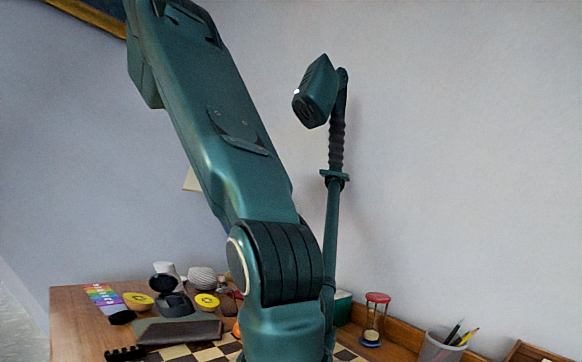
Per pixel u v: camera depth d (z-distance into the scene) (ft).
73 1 1.741
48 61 1.781
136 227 2.546
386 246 1.657
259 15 1.655
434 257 1.452
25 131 1.840
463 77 1.053
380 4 1.159
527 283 1.179
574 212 0.977
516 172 1.052
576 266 1.034
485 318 1.382
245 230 0.521
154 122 2.302
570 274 1.057
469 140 1.123
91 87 1.964
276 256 0.531
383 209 1.566
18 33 1.657
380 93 1.311
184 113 0.526
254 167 0.556
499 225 1.168
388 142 1.381
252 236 0.504
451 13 1.003
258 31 1.711
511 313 1.279
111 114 2.097
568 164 0.939
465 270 1.357
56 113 1.901
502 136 1.039
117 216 2.406
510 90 0.971
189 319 1.736
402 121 1.289
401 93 1.242
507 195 1.103
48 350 4.622
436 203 1.328
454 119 1.131
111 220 2.389
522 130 0.990
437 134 1.201
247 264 0.525
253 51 1.812
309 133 1.743
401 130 1.309
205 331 1.533
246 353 0.707
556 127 0.924
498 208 1.145
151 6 0.542
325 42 1.412
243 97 0.630
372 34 1.231
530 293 1.186
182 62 0.548
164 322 1.583
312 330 0.686
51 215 2.107
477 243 1.263
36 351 4.551
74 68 1.870
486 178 1.133
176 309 1.703
